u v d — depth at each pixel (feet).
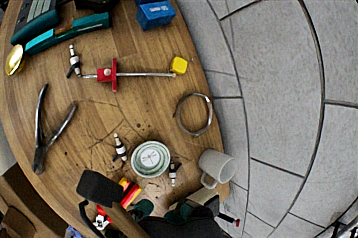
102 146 0.791
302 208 0.554
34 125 0.492
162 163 0.988
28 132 0.458
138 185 0.892
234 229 2.358
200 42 1.015
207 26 0.844
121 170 0.874
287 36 0.396
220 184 1.483
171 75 0.937
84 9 0.524
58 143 0.616
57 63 0.539
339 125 0.264
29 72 0.405
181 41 0.969
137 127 0.902
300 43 0.348
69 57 0.581
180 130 1.077
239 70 0.833
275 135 0.766
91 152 0.753
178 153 1.098
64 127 0.603
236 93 0.966
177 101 1.029
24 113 0.425
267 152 0.888
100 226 0.744
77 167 0.700
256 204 1.236
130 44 0.783
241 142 1.152
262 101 0.774
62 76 0.581
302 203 0.563
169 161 0.976
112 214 0.174
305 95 0.456
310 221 0.416
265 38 0.526
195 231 0.215
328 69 0.256
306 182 0.539
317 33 0.218
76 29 0.497
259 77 0.712
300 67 0.420
